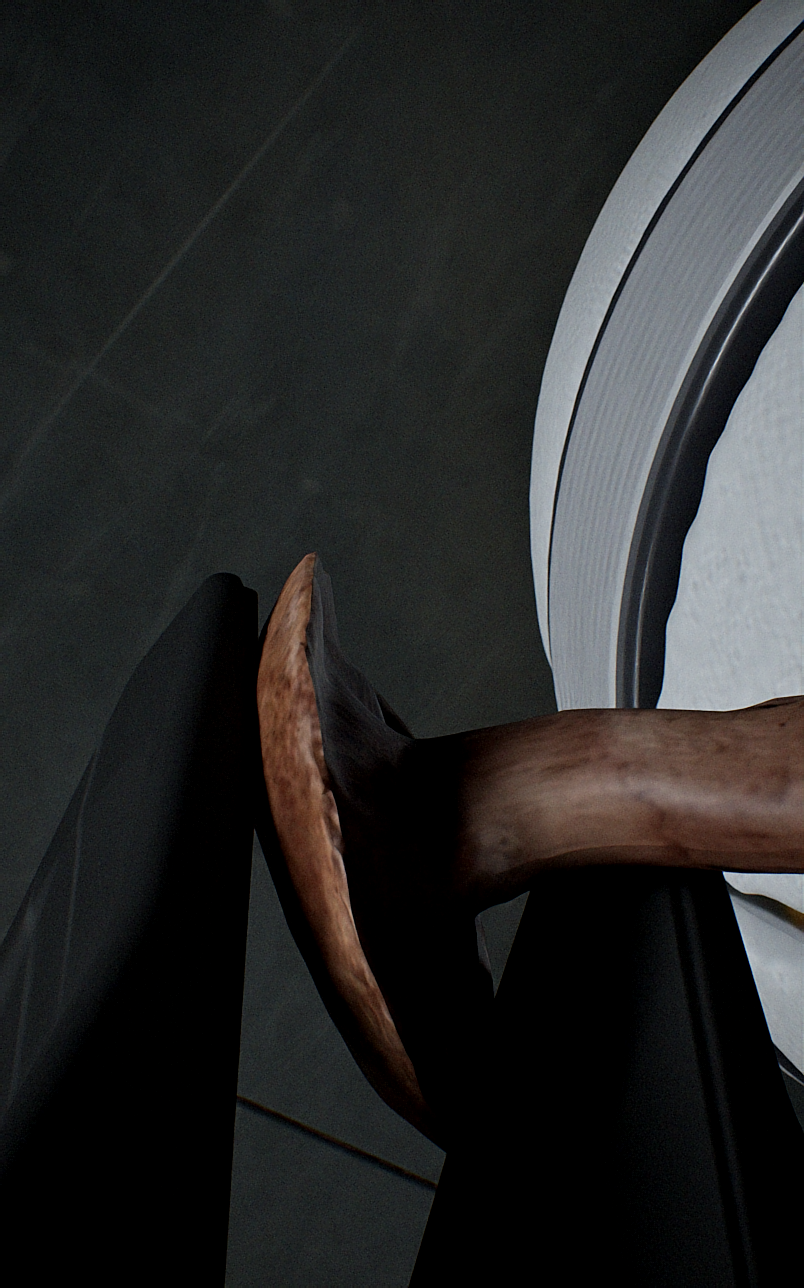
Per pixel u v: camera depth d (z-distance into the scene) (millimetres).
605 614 285
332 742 167
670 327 277
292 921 168
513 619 369
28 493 340
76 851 175
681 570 274
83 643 351
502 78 335
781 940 286
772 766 168
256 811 172
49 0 314
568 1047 185
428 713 371
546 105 338
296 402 345
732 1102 171
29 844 361
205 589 175
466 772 175
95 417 338
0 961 178
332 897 162
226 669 170
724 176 277
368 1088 395
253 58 324
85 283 330
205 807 163
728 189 276
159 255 331
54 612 348
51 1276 139
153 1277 142
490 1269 186
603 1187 177
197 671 169
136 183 327
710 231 276
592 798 172
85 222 327
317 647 169
